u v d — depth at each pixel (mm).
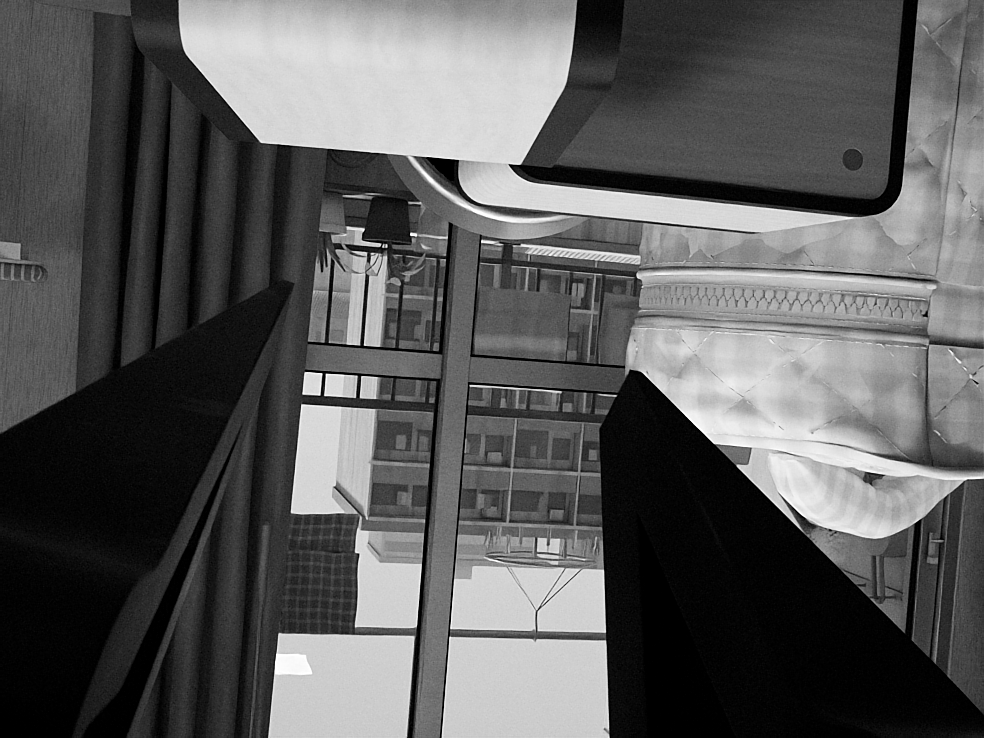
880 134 277
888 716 102
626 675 134
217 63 168
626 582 139
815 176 274
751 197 270
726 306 365
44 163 2198
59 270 2210
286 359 2113
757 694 108
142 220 2040
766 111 271
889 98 277
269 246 2104
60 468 99
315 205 2155
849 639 112
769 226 314
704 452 136
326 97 186
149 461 103
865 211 276
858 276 351
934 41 350
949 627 2663
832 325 353
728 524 123
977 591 2669
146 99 2044
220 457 117
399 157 384
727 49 269
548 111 183
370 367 2455
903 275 354
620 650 137
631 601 136
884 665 110
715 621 118
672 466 133
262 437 2245
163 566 96
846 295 353
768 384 357
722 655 115
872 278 351
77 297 2219
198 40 160
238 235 2233
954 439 357
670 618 134
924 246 354
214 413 113
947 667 2666
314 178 2132
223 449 117
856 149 276
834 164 275
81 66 2206
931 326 359
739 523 124
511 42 159
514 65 161
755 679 109
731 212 291
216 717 2102
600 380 2523
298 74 171
